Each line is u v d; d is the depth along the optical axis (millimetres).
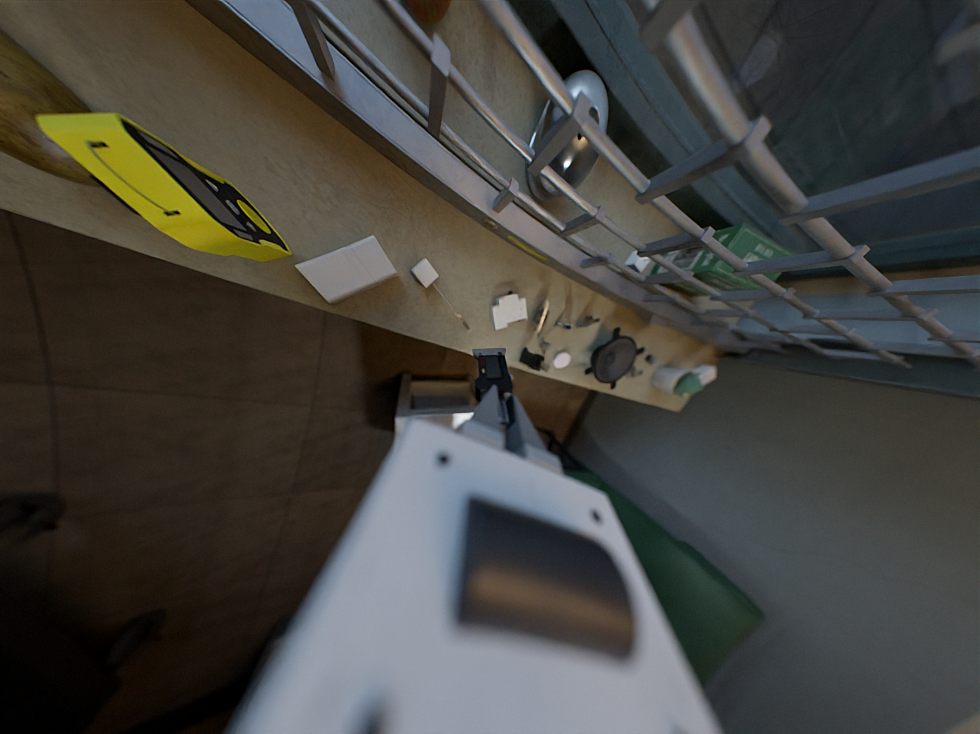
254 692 1259
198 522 1004
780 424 844
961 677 648
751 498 863
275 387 891
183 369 808
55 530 892
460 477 91
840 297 627
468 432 117
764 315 707
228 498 1001
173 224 226
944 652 658
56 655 867
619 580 85
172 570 1048
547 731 63
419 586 64
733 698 871
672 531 1015
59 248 680
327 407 974
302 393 924
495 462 107
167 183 218
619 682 79
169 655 1187
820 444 786
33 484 834
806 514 785
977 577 642
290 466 1023
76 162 258
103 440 831
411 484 79
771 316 697
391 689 54
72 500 872
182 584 1083
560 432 1556
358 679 52
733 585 812
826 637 752
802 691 778
